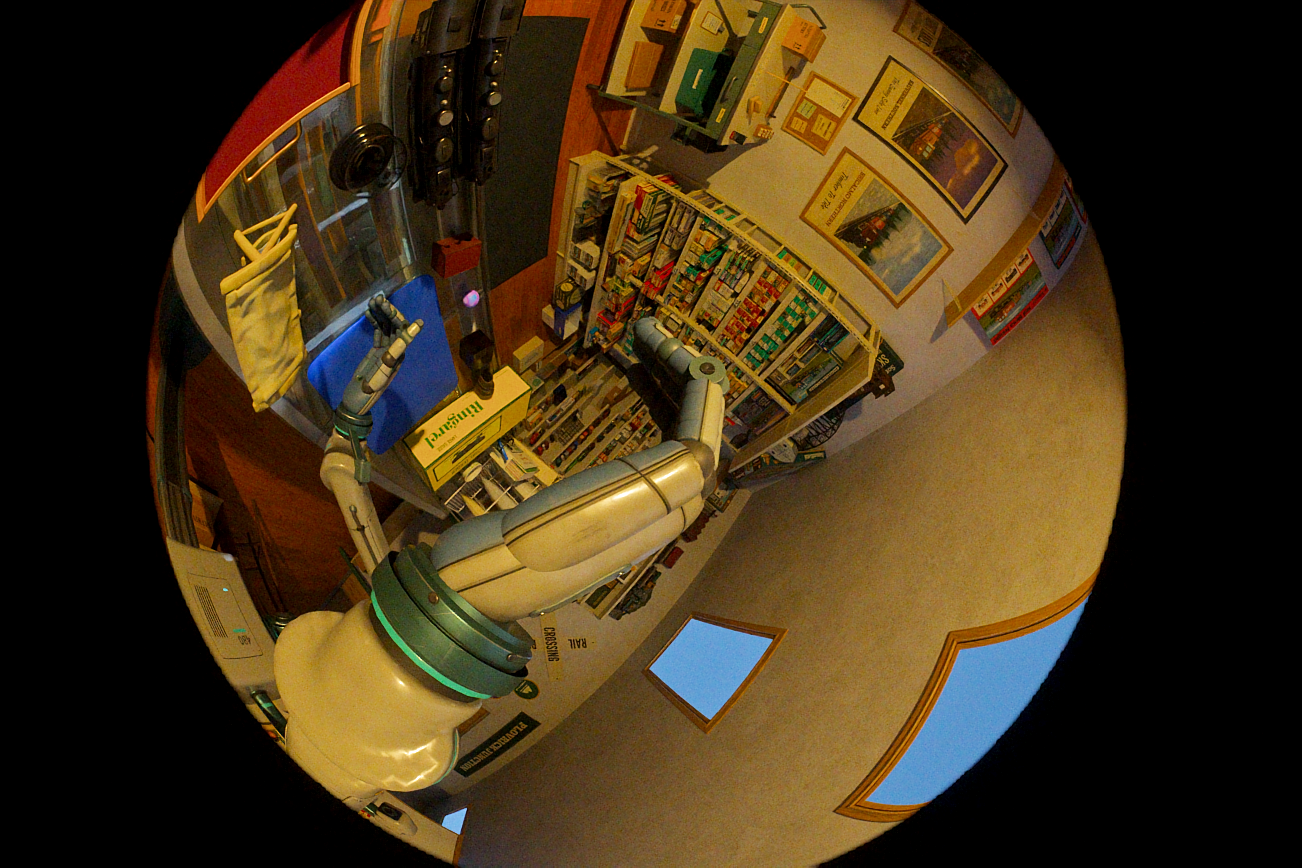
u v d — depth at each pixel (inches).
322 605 75.19
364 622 2.44
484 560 3.22
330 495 63.64
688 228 71.05
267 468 36.61
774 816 11.72
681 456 3.99
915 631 26.20
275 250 4.83
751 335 93.84
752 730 34.84
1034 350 24.81
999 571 17.63
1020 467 22.47
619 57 37.83
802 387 81.34
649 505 3.76
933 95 16.33
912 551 39.53
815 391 84.14
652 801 27.12
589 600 111.64
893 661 25.44
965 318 44.02
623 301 95.85
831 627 44.32
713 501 138.95
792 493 108.42
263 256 4.37
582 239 84.30
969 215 29.56
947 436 47.55
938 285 45.79
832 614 47.09
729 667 58.55
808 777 16.59
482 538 3.35
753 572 89.74
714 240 68.29
